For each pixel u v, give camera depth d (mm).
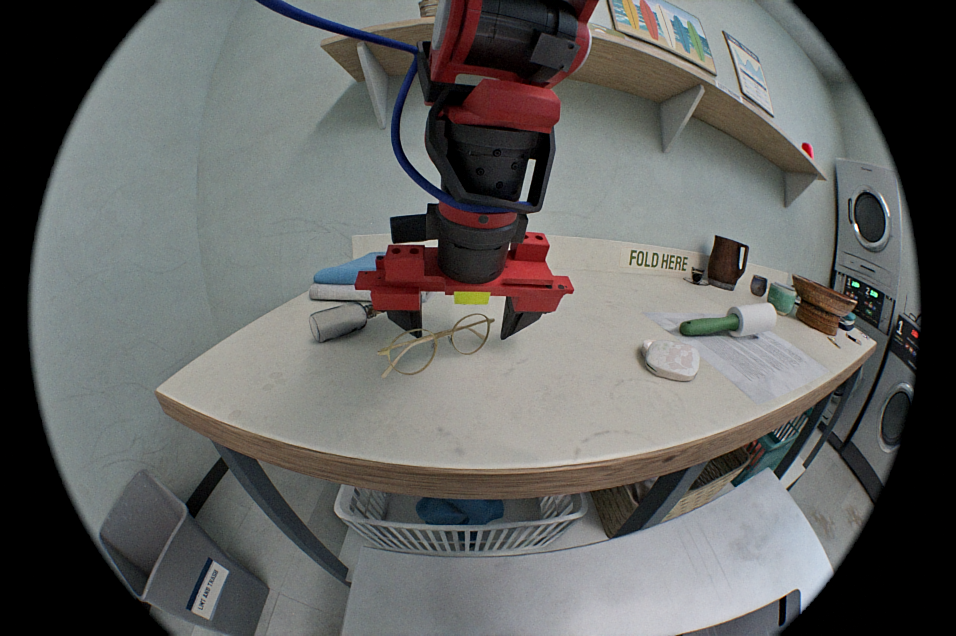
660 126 633
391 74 592
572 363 281
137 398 411
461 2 69
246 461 268
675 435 164
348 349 302
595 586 81
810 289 332
